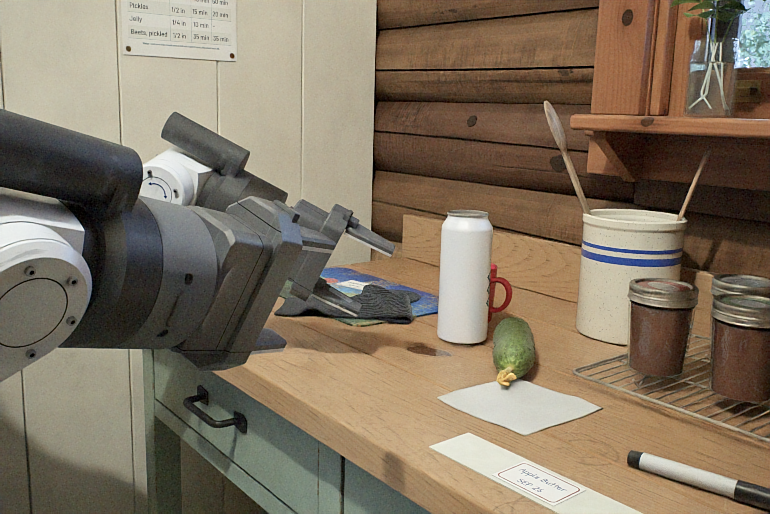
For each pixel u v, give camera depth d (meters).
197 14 1.380
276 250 0.488
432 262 1.499
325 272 1.397
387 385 0.846
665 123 0.961
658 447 0.706
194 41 1.385
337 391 0.824
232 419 0.989
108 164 0.374
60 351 1.332
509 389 0.841
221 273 0.457
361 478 0.781
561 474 0.649
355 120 1.631
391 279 1.369
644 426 0.753
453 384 0.854
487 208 1.429
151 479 1.280
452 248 0.969
